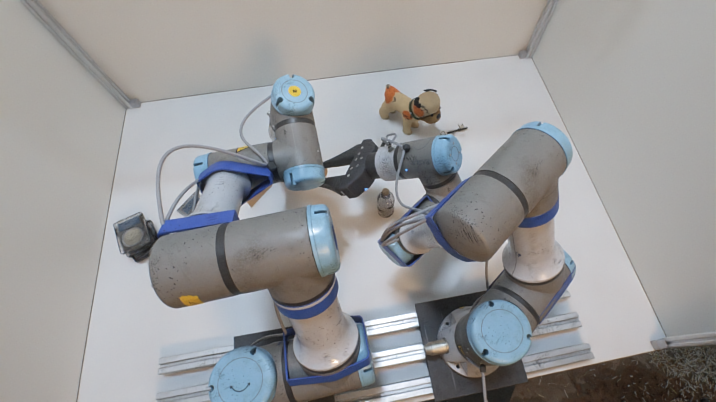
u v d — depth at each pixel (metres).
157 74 0.881
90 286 0.724
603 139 0.805
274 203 0.827
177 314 0.716
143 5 0.725
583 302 0.741
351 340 0.457
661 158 0.660
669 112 0.628
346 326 0.456
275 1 0.771
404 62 0.999
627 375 1.464
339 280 0.752
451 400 1.410
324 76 0.991
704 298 0.618
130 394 0.652
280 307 0.372
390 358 0.665
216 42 0.833
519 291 0.517
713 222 0.580
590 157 0.859
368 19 0.854
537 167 0.366
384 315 0.723
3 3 0.610
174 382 0.662
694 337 0.628
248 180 0.483
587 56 0.812
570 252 0.788
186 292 0.315
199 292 0.318
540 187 0.368
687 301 0.653
